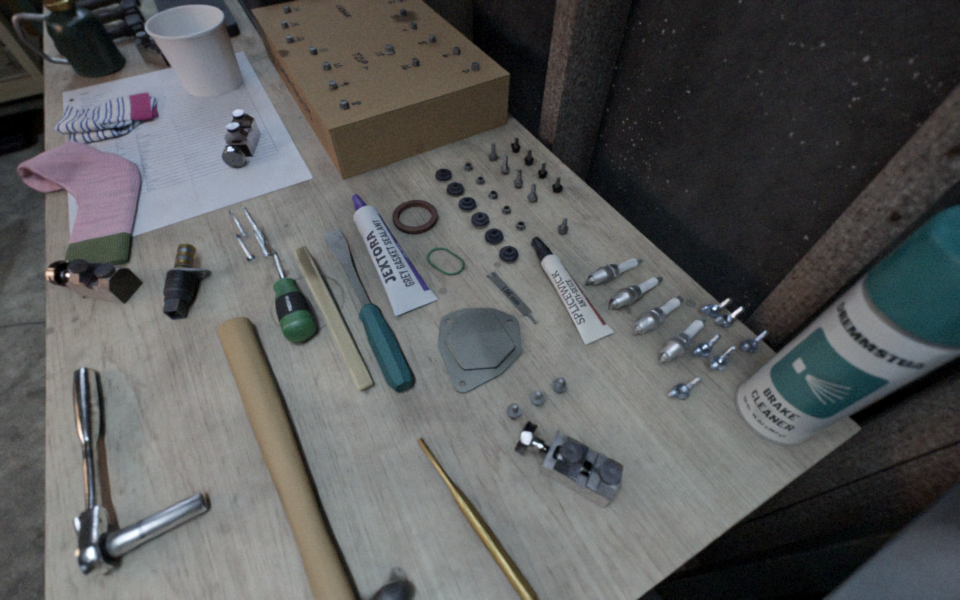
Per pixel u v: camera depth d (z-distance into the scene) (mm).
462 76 635
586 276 517
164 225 570
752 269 569
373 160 625
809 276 416
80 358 458
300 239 555
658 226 680
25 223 1715
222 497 377
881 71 383
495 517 366
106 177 614
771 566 518
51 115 719
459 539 357
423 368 448
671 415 417
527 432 378
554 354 456
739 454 396
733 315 472
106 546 337
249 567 347
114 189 600
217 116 715
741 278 588
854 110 410
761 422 395
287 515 353
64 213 585
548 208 585
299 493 358
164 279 518
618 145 683
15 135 1993
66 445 405
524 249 543
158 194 605
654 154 629
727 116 515
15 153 1973
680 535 358
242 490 380
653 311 467
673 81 557
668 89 568
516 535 359
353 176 627
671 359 437
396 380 415
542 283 511
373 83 625
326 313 464
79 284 481
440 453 397
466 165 634
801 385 344
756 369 445
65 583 343
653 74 579
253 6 827
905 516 380
